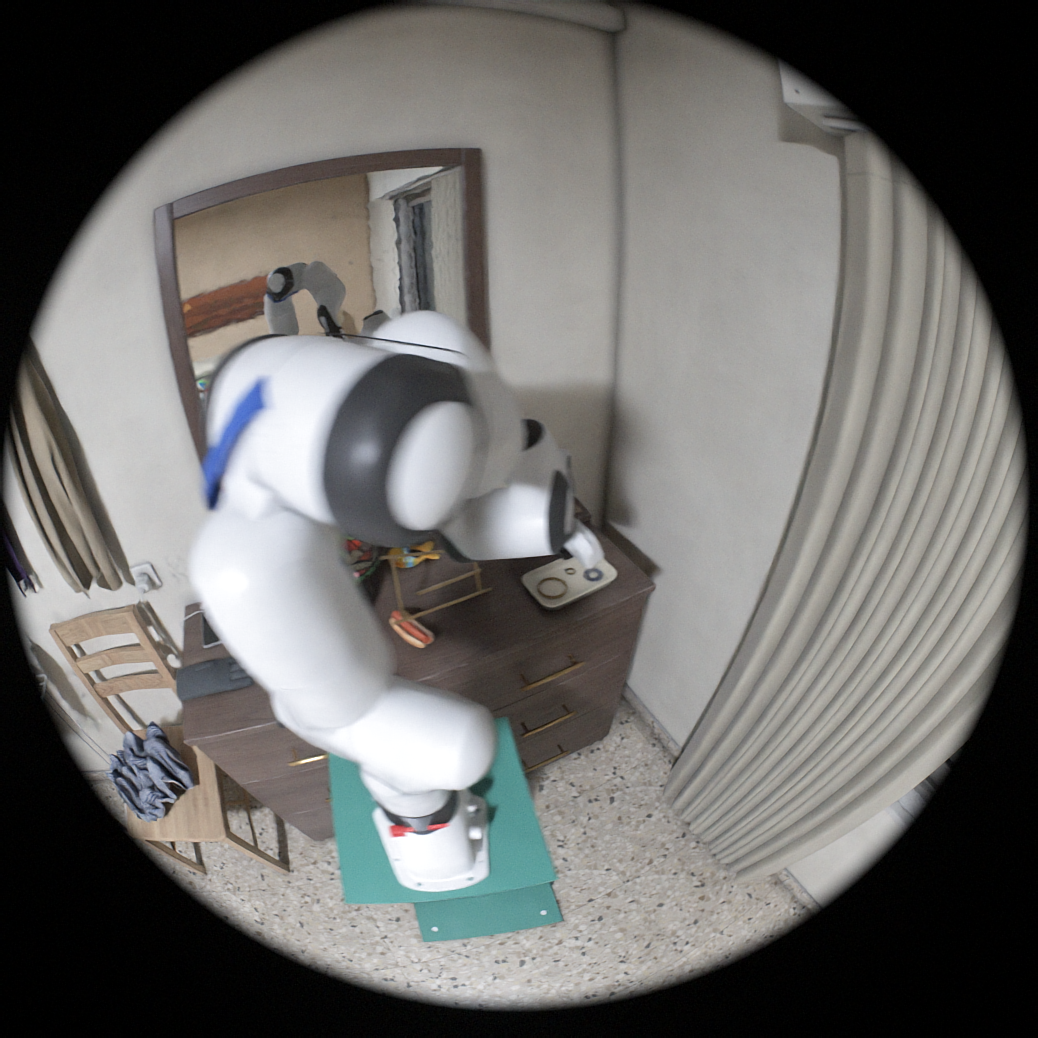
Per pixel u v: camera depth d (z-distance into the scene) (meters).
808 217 0.599
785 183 0.604
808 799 0.734
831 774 0.668
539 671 1.085
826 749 0.689
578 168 0.944
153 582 0.945
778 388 0.824
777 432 0.860
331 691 0.290
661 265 1.006
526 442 0.603
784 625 0.806
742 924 0.836
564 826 1.301
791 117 0.498
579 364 1.252
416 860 0.500
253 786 0.863
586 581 1.113
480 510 0.613
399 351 0.305
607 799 1.381
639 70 0.735
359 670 0.306
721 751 1.025
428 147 0.781
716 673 1.218
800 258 0.659
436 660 0.933
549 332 1.162
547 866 0.547
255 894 0.924
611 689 1.328
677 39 0.579
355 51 0.559
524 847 0.578
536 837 0.594
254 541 0.232
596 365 1.278
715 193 0.767
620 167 0.977
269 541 0.236
